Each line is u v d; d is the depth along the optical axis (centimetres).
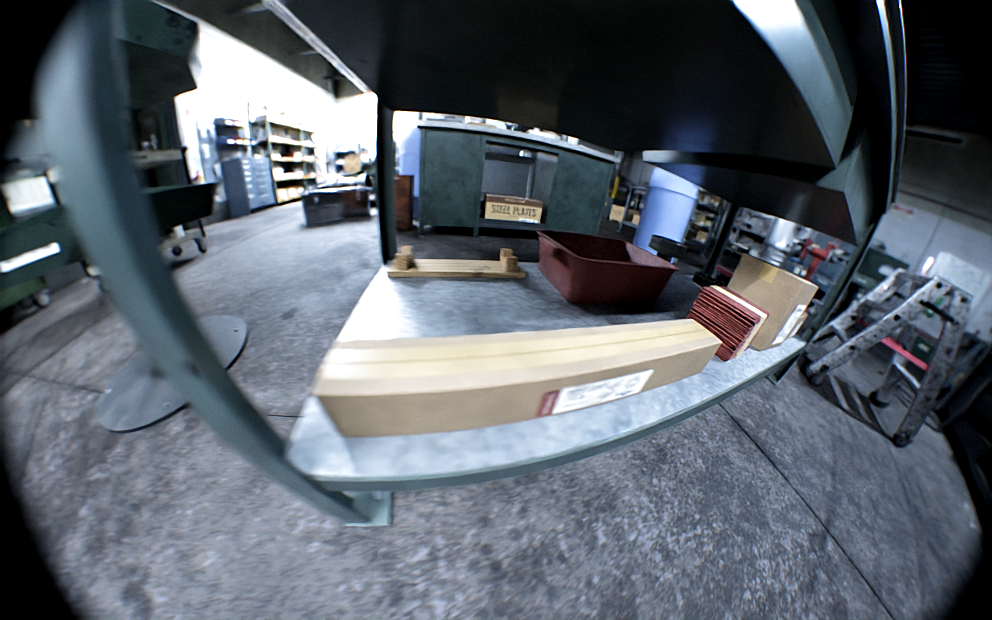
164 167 122.0
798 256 135.5
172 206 22.7
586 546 29.9
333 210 213.2
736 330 40.9
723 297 44.7
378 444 22.2
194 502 17.5
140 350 33.0
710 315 46.8
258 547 18.2
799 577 15.8
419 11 12.8
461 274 63.3
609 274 54.8
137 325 5.0
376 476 19.3
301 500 27.5
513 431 26.8
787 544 22.3
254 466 28.6
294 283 92.1
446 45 19.3
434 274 61.3
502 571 25.9
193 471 21.4
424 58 22.2
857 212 25.8
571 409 29.7
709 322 47.1
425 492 35.6
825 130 12.3
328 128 496.1
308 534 23.4
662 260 66.5
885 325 41.1
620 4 10.1
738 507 32.5
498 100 38.9
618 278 56.5
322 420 22.7
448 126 136.7
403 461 21.2
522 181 796.0
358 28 13.8
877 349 135.1
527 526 32.8
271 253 122.2
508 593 23.0
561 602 22.0
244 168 219.4
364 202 236.1
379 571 22.5
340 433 21.1
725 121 22.4
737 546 25.5
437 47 19.6
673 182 159.9
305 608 14.3
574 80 25.8
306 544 22.0
